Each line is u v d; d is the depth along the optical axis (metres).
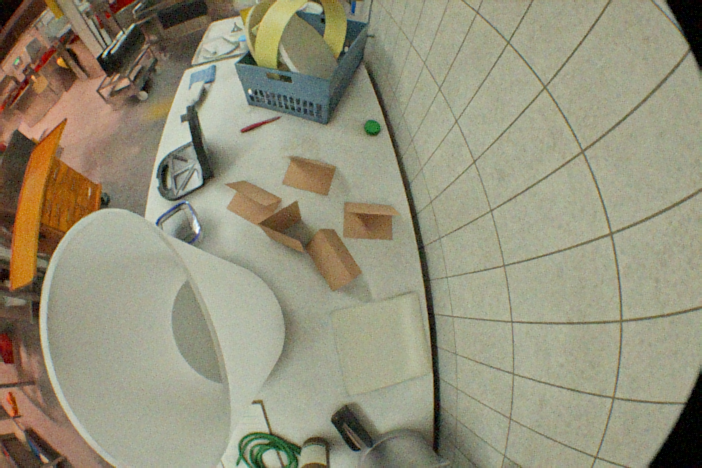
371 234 0.713
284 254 0.693
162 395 0.368
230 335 0.241
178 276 0.603
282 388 0.567
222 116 0.863
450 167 0.551
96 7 0.833
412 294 0.635
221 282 0.308
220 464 0.453
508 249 0.362
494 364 0.369
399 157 0.899
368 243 0.705
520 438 0.212
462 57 0.388
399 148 0.884
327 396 0.560
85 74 2.409
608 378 0.089
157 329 0.530
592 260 0.169
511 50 0.247
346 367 0.585
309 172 0.775
